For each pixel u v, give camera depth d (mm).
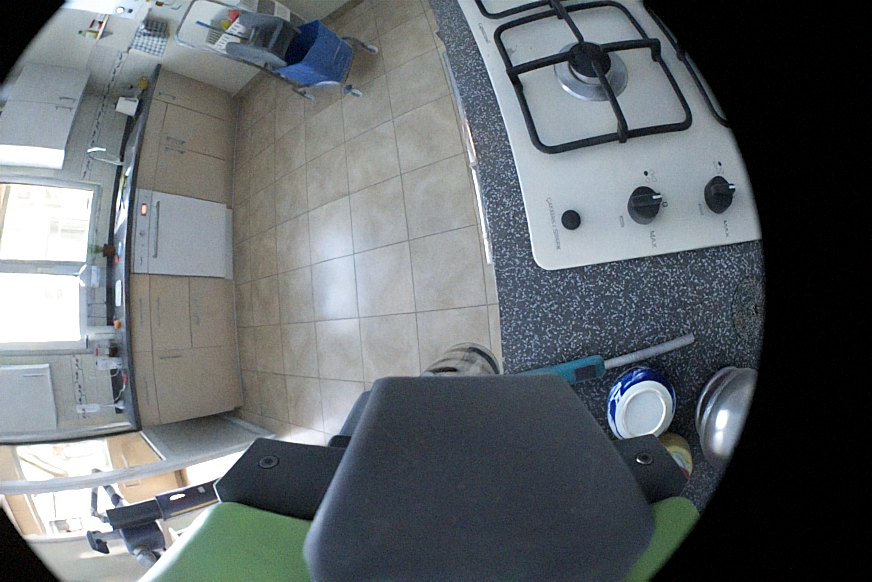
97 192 2060
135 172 1800
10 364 1372
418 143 1427
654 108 212
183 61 1950
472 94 368
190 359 2063
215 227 2312
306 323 1911
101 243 2069
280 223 2095
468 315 1279
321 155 1854
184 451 1748
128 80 1939
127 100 1899
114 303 2005
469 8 348
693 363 203
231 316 2432
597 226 276
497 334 1198
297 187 1990
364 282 1632
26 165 1485
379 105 1573
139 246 1839
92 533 1117
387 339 1538
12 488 720
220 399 2195
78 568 1254
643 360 245
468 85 371
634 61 213
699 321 201
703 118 165
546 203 312
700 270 201
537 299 327
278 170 2133
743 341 155
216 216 2325
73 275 1897
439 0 385
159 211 1965
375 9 1584
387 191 1544
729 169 153
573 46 246
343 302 1722
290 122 2071
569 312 303
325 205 1821
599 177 270
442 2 382
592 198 277
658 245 231
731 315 170
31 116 1277
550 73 291
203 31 1696
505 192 349
